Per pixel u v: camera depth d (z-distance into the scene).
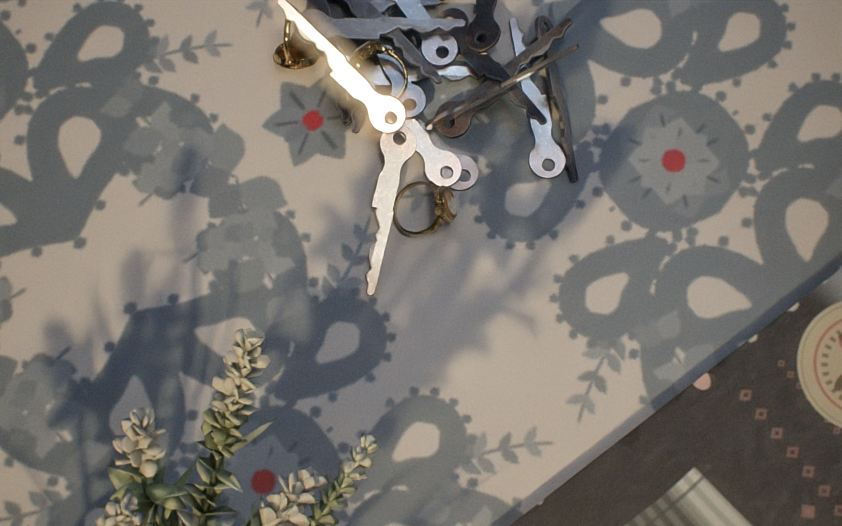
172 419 0.697
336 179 0.719
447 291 0.708
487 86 0.721
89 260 0.711
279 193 0.718
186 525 0.518
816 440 0.674
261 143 0.723
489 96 0.713
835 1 0.736
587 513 0.667
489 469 0.692
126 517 0.493
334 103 0.726
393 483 0.691
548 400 0.698
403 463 0.693
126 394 0.699
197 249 0.712
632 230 0.714
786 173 0.719
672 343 0.703
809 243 0.713
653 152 0.721
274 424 0.696
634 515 0.667
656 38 0.733
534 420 0.696
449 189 0.709
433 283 0.709
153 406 0.698
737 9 0.735
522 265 0.711
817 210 0.716
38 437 0.695
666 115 0.725
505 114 0.725
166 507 0.507
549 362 0.702
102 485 0.691
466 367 0.701
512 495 0.690
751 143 0.722
